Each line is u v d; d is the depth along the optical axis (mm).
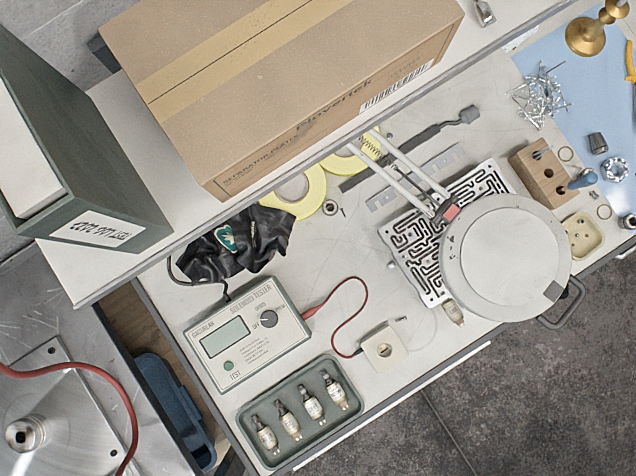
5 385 1184
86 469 1172
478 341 1188
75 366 1094
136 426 1166
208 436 1815
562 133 1224
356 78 588
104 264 704
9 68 450
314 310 1151
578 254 1202
